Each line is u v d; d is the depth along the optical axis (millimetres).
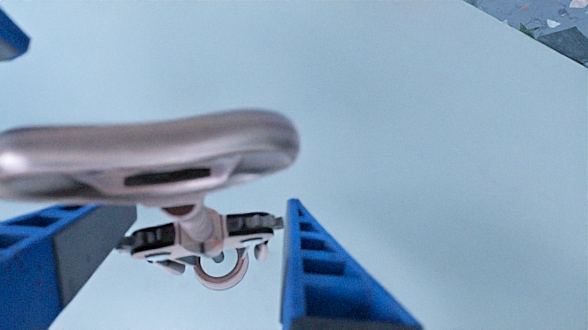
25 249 77
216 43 458
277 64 441
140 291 353
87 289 357
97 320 346
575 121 392
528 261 343
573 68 416
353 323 64
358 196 376
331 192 379
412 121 403
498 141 389
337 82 427
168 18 478
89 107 434
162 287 353
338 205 373
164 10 483
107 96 438
